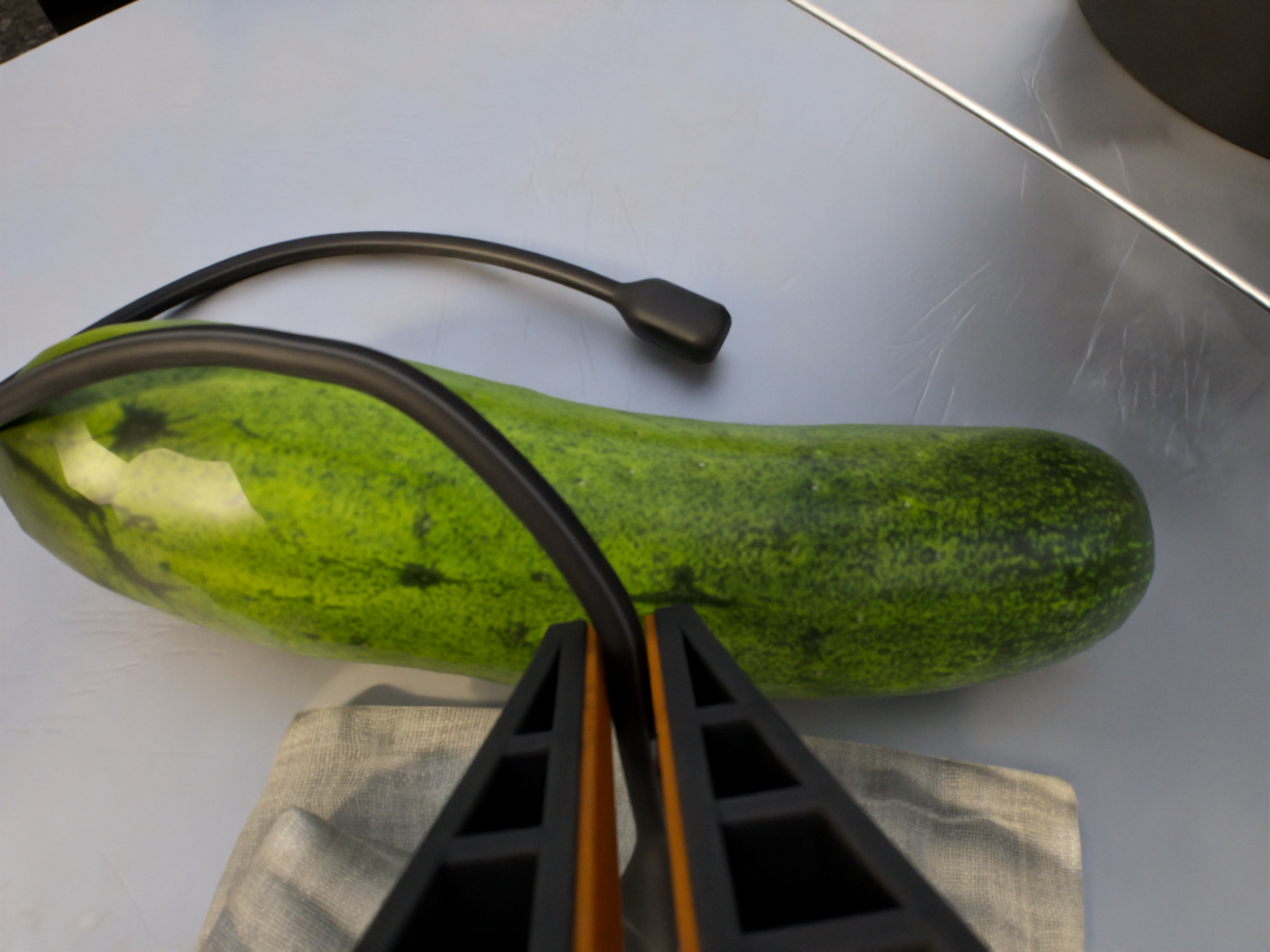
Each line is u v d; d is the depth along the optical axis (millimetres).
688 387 188
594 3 254
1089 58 250
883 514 127
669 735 79
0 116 228
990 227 214
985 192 220
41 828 142
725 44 246
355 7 252
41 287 199
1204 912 139
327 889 125
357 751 145
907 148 227
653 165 221
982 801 146
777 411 186
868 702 156
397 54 241
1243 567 171
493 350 192
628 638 97
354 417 126
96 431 125
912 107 235
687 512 127
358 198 213
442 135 225
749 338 195
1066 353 195
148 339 105
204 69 238
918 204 217
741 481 129
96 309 196
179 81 235
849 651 130
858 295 202
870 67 243
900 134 229
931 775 148
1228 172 228
